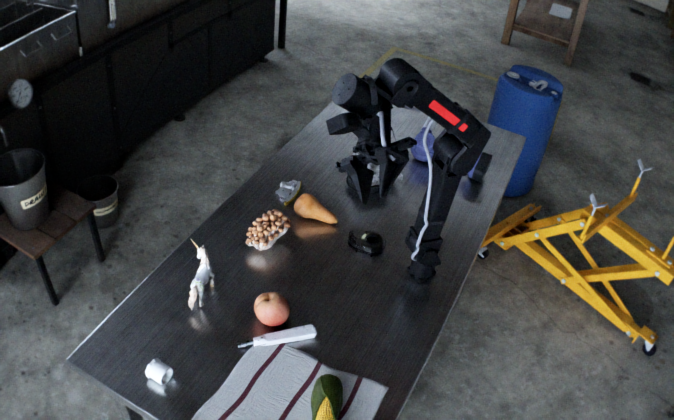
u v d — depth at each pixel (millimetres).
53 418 1899
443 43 4677
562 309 2537
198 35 3259
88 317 2285
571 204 3149
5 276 2392
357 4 5206
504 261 2755
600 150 3637
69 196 2361
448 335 2388
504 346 2358
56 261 2502
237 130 3423
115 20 2538
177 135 3341
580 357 2326
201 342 1242
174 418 1089
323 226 1563
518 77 2876
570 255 2822
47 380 2020
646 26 5996
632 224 3061
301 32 4593
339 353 1254
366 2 5270
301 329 1275
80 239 2626
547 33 4602
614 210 2351
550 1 5355
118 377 1145
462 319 2460
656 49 5415
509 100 2801
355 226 1573
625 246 2224
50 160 2527
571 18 5033
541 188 3238
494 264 2734
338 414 1100
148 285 1350
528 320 2476
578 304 2566
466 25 5069
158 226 2745
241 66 3839
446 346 2343
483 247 2718
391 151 981
